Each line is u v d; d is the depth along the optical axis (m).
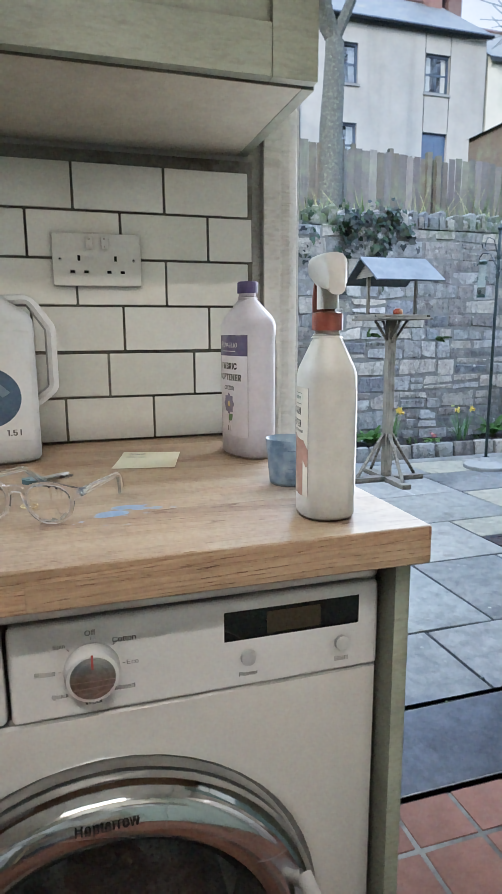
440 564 2.906
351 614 0.653
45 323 0.917
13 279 1.002
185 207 1.062
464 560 2.955
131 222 1.041
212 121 0.905
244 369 0.899
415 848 1.306
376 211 5.521
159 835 0.587
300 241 5.251
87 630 0.571
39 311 0.912
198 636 0.605
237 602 0.612
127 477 0.814
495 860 1.273
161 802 0.582
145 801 0.578
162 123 0.912
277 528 0.596
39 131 0.945
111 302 1.053
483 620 2.341
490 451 5.610
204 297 1.099
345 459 0.606
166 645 0.597
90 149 1.011
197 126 0.926
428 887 1.212
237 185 1.082
